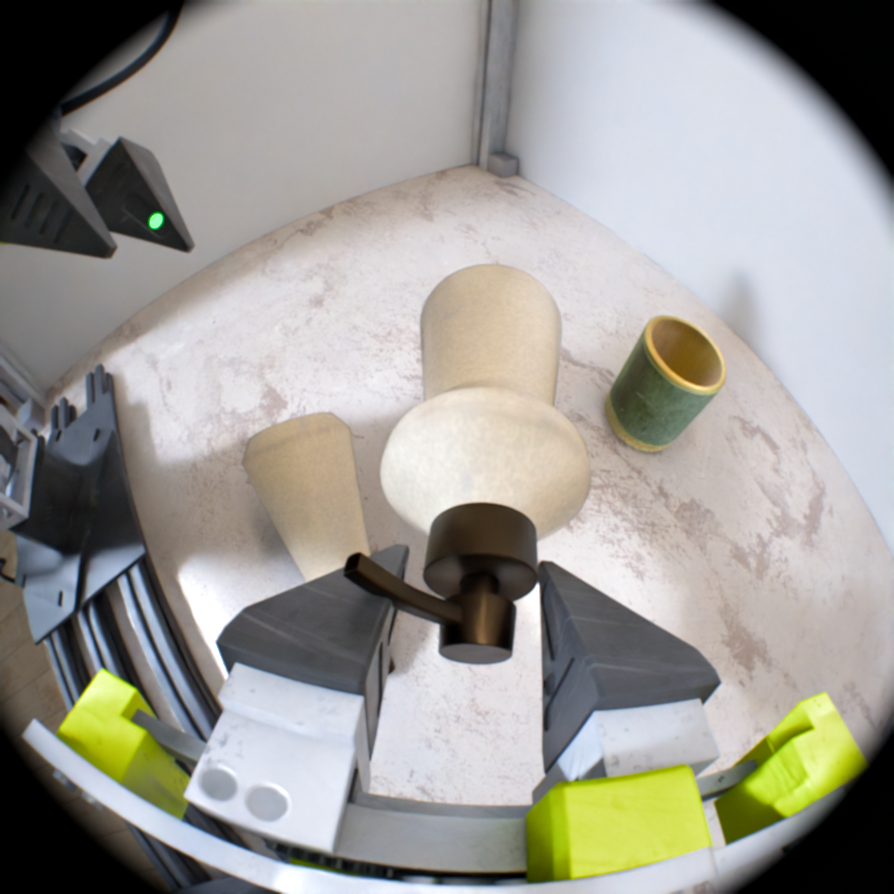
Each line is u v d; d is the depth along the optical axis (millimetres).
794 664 241
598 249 475
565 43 304
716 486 325
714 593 280
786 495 321
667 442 322
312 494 219
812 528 304
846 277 231
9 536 966
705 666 57
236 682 51
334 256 450
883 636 231
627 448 340
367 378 365
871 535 295
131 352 386
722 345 409
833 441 343
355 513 238
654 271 464
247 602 273
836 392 313
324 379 364
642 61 256
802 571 283
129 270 364
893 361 216
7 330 253
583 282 438
